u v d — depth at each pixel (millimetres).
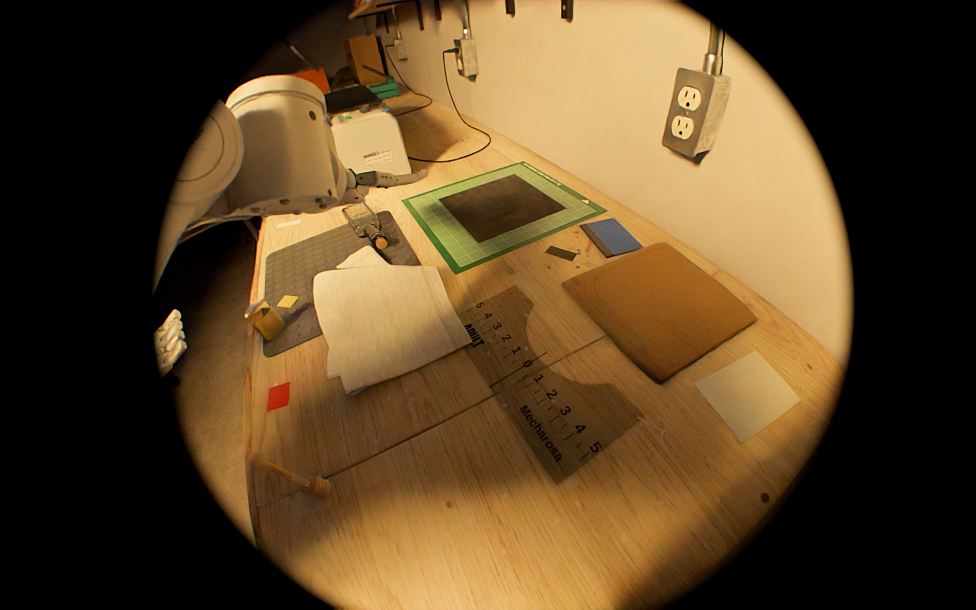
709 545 227
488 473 290
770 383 324
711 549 224
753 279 423
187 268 2070
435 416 334
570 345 385
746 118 338
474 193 670
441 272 498
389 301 416
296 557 238
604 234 531
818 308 344
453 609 214
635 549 235
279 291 493
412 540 253
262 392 364
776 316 389
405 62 1511
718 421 304
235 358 1441
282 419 338
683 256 475
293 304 469
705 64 330
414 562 240
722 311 389
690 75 336
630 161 546
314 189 216
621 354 371
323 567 234
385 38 1670
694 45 346
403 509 271
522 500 272
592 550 239
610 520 254
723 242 446
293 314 453
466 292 463
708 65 327
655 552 231
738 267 439
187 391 1306
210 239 2331
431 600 219
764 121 318
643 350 364
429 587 226
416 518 265
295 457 307
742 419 301
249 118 185
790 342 358
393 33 1488
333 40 2017
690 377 342
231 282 1880
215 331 1581
